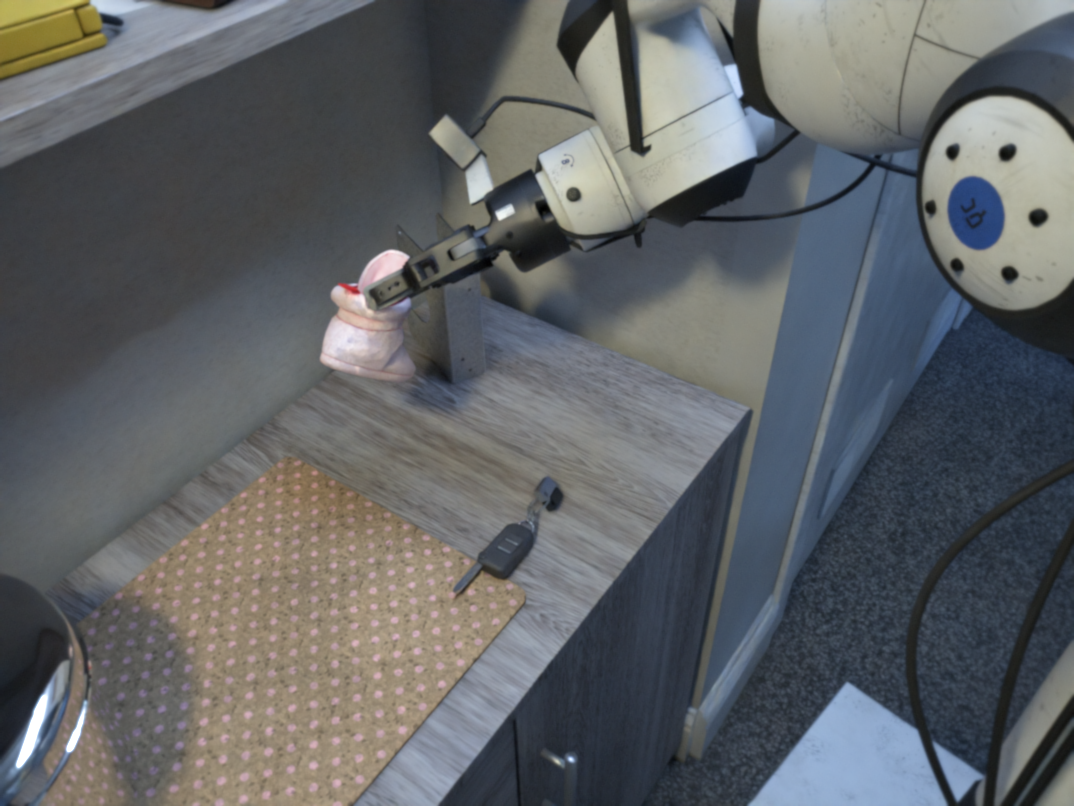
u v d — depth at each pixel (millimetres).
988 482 2031
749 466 1099
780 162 848
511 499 931
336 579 857
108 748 653
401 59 994
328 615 829
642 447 981
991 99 282
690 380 1075
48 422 809
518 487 943
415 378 1070
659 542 940
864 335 1407
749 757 1583
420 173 1096
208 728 751
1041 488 352
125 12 610
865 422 1747
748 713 1642
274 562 873
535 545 888
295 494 936
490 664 794
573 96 943
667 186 643
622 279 1047
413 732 746
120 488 905
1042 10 331
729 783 1551
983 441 2123
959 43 358
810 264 963
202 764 729
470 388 1055
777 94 470
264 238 933
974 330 2419
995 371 2299
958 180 293
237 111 845
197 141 822
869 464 2077
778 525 1426
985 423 2166
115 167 766
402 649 802
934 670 1697
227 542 892
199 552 884
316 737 744
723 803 1526
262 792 712
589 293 1091
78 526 881
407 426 1011
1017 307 297
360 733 746
